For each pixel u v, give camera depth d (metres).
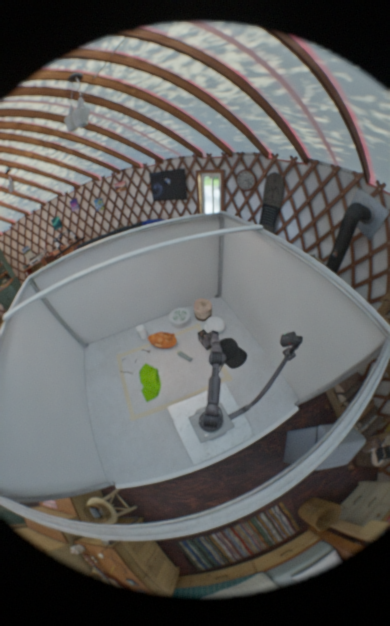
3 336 0.377
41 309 0.799
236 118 0.912
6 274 2.341
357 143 0.382
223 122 1.039
